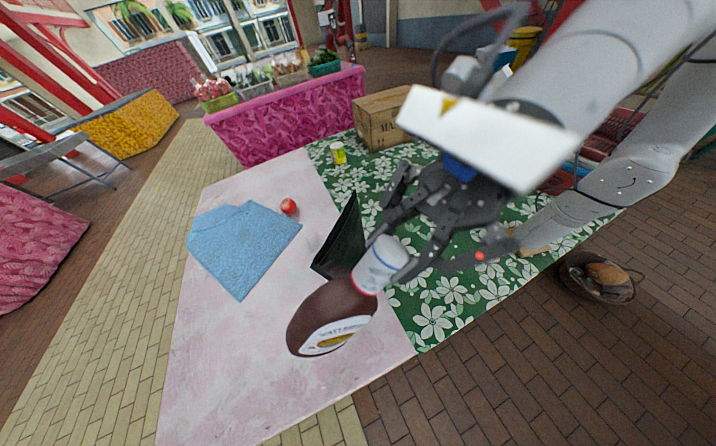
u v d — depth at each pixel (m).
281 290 0.554
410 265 0.149
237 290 0.570
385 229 0.171
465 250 0.540
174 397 0.413
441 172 0.145
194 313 0.546
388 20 6.741
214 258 0.664
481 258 0.116
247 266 0.621
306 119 2.202
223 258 0.657
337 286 0.188
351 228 0.353
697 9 0.067
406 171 0.170
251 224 0.745
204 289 0.594
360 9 7.878
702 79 0.181
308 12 12.248
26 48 8.245
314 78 1.955
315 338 0.191
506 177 0.066
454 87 0.128
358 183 0.803
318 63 1.921
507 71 0.830
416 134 0.098
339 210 0.721
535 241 0.455
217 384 0.421
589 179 0.303
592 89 0.081
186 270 0.656
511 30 0.066
